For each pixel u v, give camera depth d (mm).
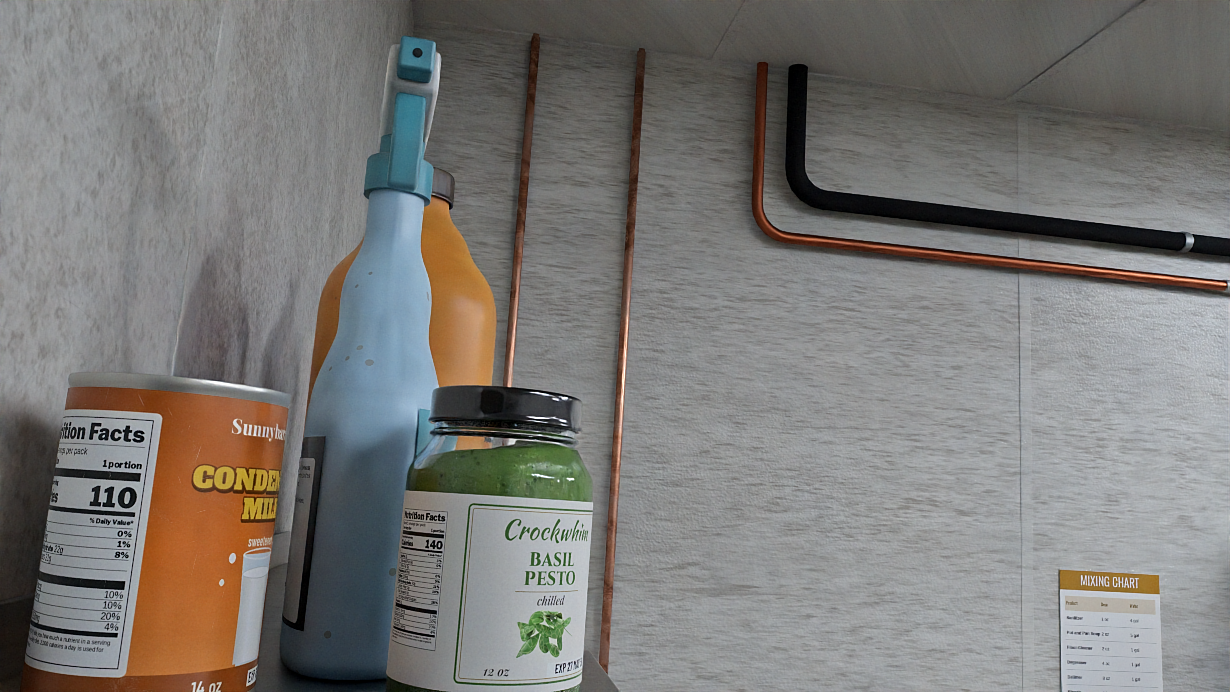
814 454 1676
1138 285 1840
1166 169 1891
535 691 314
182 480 303
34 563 362
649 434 1632
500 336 1615
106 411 303
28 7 320
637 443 1626
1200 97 1771
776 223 1732
